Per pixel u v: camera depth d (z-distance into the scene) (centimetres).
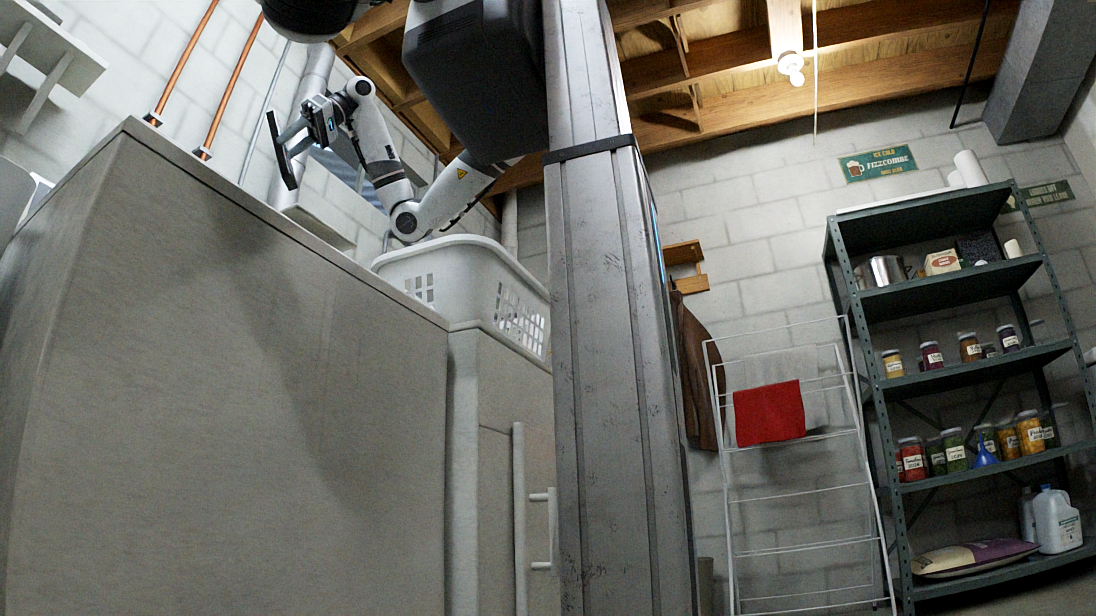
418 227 109.9
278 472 58.5
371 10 200.7
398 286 131.7
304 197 173.5
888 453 166.3
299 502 60.3
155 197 49.1
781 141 273.7
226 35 146.0
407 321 90.9
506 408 108.6
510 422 109.0
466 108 78.9
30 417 33.1
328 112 99.7
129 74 112.2
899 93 218.7
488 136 85.2
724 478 200.5
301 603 55.9
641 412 46.2
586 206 56.1
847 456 205.3
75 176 49.9
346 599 62.8
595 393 48.0
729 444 229.6
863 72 228.6
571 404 48.4
